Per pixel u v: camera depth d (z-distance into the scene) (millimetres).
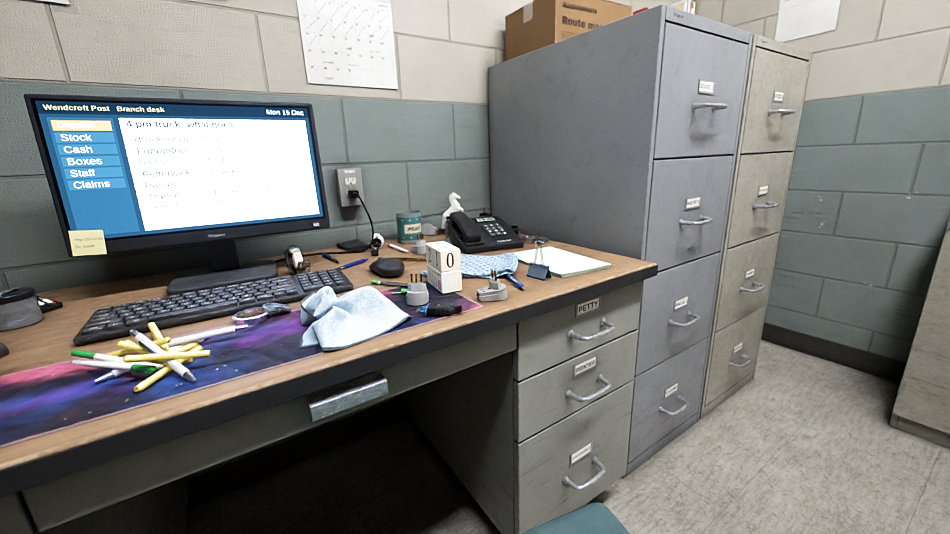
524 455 828
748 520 1053
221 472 1180
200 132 825
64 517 411
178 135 807
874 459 1240
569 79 1107
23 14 791
